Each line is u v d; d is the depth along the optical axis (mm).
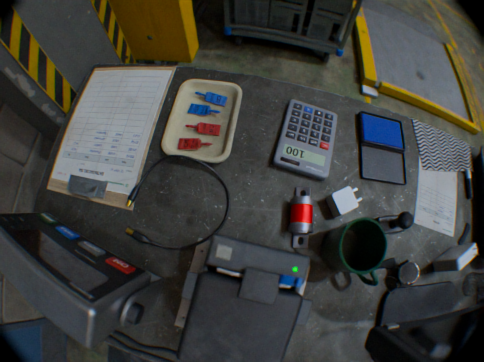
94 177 445
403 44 1527
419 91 1377
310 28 1242
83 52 529
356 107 493
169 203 435
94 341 201
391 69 1425
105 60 642
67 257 268
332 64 1469
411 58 1480
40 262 220
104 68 532
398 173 445
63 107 518
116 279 282
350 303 377
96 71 528
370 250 360
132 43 864
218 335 259
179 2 654
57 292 201
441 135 474
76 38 479
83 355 940
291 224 394
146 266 401
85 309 197
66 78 500
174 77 516
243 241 304
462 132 1340
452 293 350
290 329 260
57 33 405
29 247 232
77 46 496
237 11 1240
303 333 364
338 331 362
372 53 1413
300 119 466
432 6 1935
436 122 1355
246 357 249
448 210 420
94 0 471
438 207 423
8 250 212
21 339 594
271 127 477
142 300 305
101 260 314
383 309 357
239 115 485
